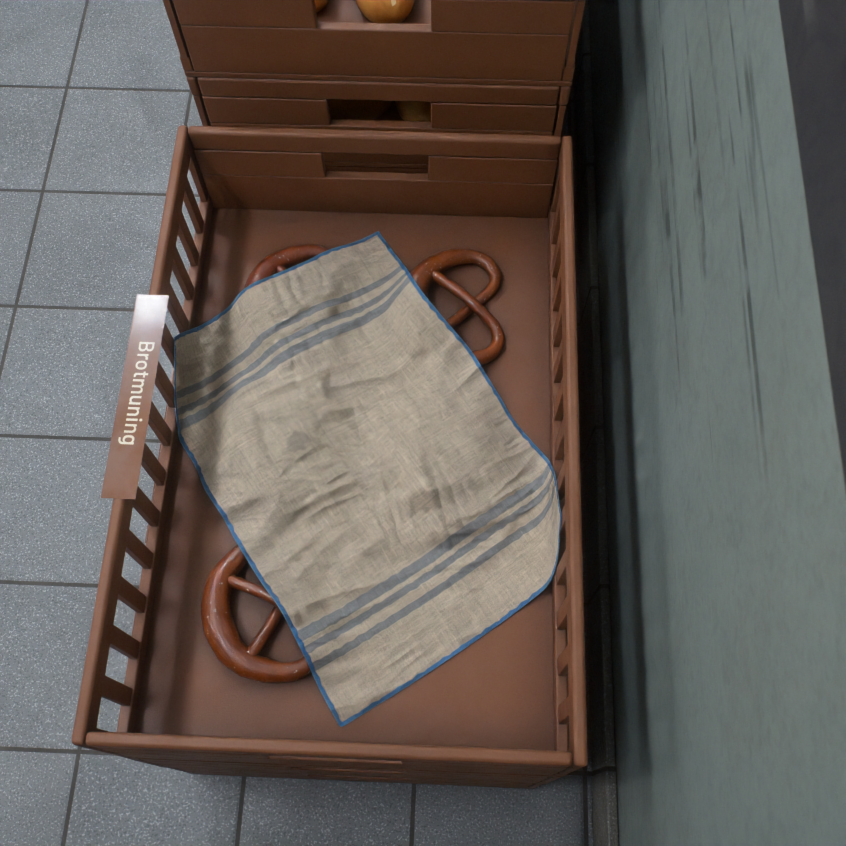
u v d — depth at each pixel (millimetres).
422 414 965
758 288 620
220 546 941
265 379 994
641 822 912
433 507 933
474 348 1023
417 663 894
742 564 634
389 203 1071
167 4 914
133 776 1138
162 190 1464
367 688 886
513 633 905
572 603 786
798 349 546
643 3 1041
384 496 953
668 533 843
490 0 895
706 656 711
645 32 1024
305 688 887
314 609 901
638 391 996
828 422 500
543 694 884
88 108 1527
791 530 547
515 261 1064
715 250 724
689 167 813
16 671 1186
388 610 914
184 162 972
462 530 934
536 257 1066
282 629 909
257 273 1031
